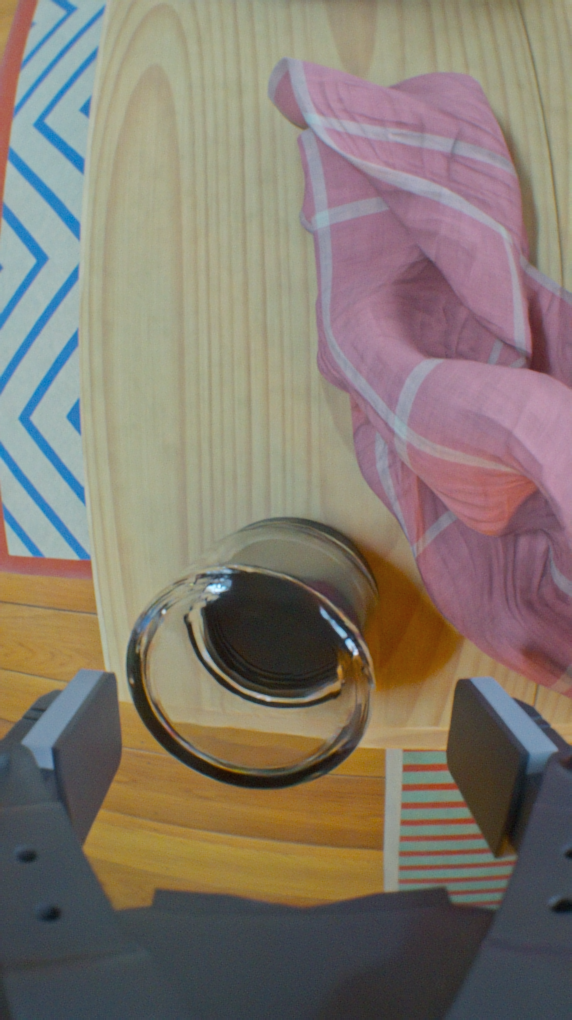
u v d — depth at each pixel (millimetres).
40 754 79
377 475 176
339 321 146
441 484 150
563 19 143
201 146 181
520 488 147
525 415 123
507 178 142
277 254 185
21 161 942
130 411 205
